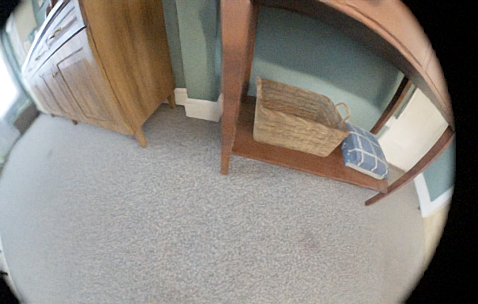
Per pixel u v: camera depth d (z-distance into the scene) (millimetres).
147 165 750
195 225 564
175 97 1037
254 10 399
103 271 390
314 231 505
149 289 378
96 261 412
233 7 177
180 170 731
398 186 294
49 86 567
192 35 549
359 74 441
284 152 543
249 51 568
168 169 735
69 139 918
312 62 545
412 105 268
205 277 428
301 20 403
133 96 604
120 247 479
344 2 82
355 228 461
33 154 824
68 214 531
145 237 522
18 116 927
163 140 859
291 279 389
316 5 146
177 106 1072
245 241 516
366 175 444
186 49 619
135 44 482
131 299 333
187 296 374
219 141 844
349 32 262
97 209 579
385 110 431
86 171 719
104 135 914
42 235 394
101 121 684
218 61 669
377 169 375
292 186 656
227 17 197
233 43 239
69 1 134
